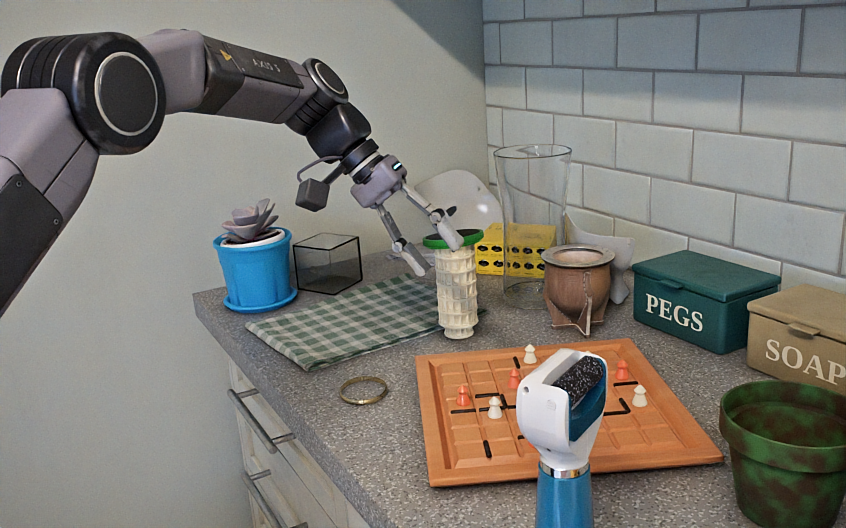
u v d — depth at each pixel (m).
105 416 1.273
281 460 1.132
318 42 1.295
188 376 1.326
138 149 0.526
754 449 0.583
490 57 1.436
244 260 1.129
